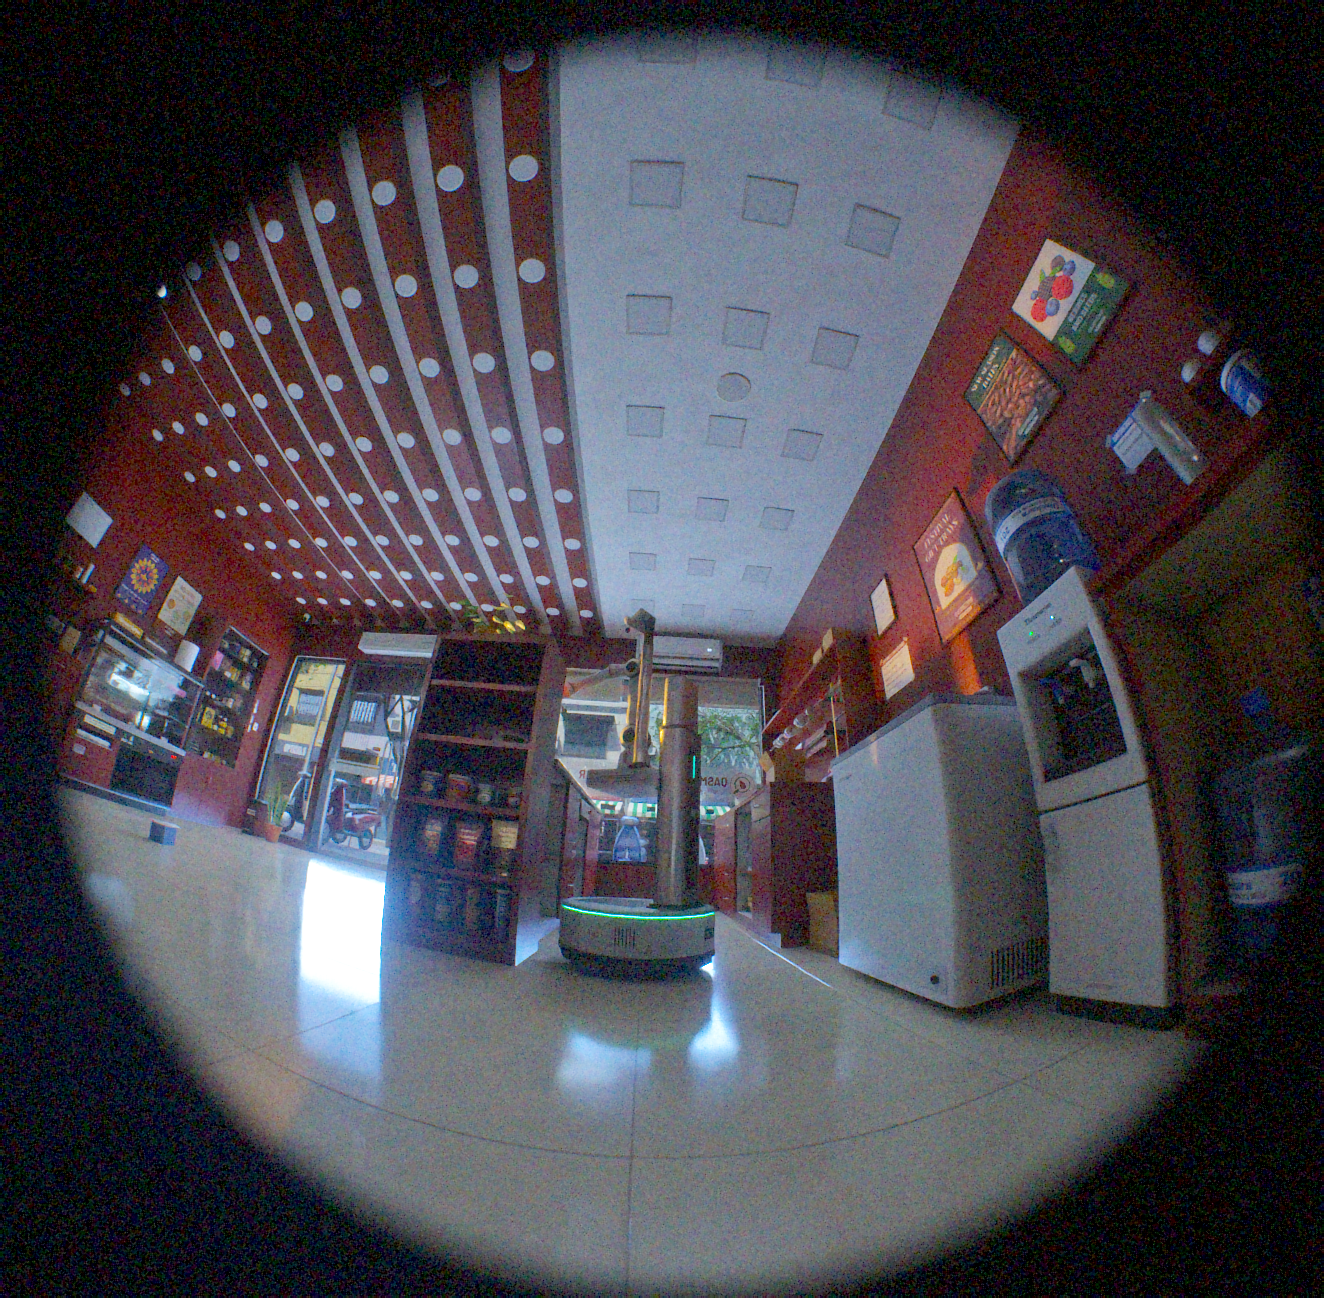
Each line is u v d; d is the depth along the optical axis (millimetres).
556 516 3297
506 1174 268
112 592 1639
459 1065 517
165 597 2257
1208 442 509
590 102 761
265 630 3768
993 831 891
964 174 876
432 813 1599
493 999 906
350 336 1676
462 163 916
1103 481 895
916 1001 900
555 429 2399
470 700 1886
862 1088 503
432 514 3008
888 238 1264
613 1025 849
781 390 2142
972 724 1015
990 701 1051
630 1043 747
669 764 1731
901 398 2083
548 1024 803
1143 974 402
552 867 2191
